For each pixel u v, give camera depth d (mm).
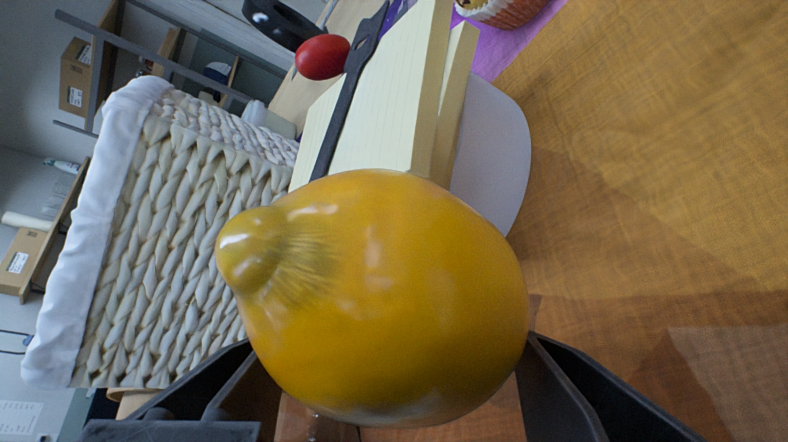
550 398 90
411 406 80
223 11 2645
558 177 204
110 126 291
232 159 337
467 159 198
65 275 317
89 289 326
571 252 186
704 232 145
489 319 82
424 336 73
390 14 471
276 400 113
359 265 72
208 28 2579
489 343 84
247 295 75
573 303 178
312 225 75
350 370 73
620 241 169
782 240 127
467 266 80
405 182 86
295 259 73
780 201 130
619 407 92
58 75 2868
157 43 2675
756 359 123
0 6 2459
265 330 77
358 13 583
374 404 77
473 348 81
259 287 74
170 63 2360
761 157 137
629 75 188
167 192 325
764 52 146
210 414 55
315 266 72
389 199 80
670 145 163
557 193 202
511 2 241
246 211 77
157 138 309
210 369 99
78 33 2610
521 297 94
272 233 73
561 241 192
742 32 154
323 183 85
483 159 203
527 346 106
